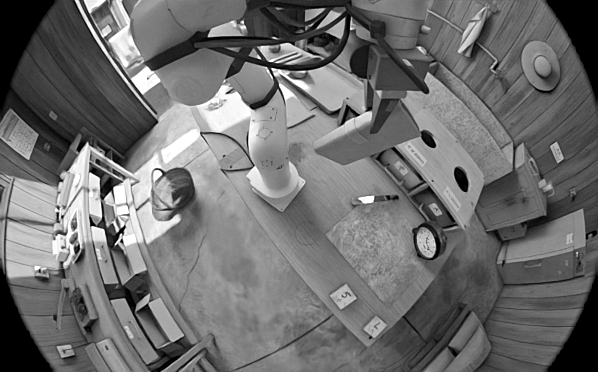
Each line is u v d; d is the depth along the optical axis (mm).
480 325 662
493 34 398
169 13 65
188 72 132
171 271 1125
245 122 668
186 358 555
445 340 777
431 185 431
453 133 1066
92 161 869
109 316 324
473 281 1050
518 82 456
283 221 533
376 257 491
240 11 91
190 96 158
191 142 1562
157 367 514
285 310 1070
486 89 816
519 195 713
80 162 606
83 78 518
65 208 474
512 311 545
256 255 1213
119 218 976
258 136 306
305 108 688
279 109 341
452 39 792
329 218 538
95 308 306
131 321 425
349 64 150
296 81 758
